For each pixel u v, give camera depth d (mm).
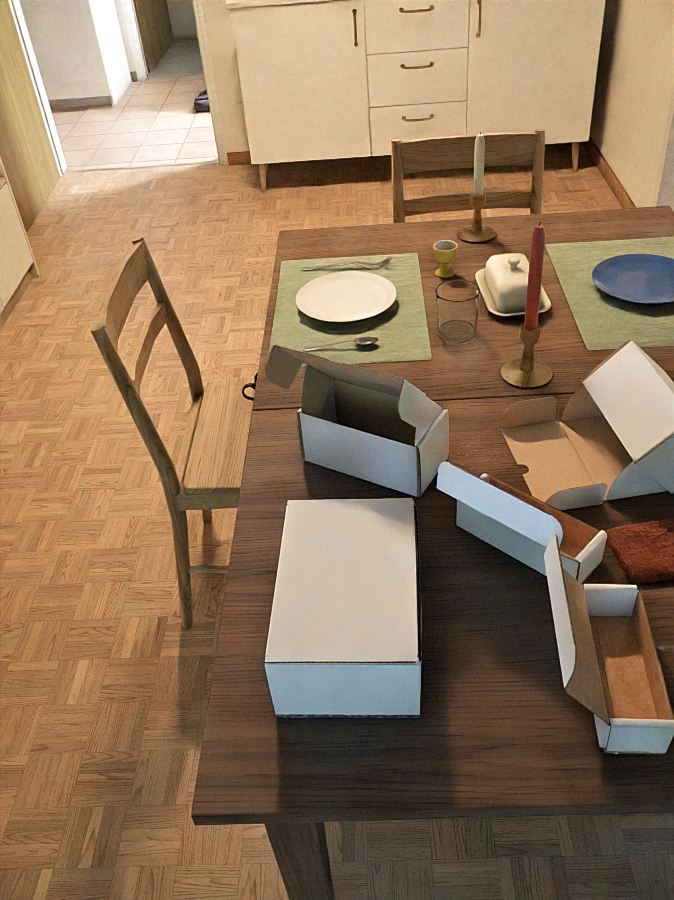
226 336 3016
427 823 1582
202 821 857
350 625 890
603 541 1043
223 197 4019
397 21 3490
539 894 1470
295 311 1625
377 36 3528
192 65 5929
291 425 1347
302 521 1019
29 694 1875
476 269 1710
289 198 3952
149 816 1633
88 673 1908
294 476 1249
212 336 3023
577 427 1287
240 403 1900
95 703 1844
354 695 891
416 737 901
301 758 891
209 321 3109
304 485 1231
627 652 962
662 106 3091
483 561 1090
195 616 2015
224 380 1978
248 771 884
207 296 3260
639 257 1659
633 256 1661
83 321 3178
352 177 4097
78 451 2553
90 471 2474
